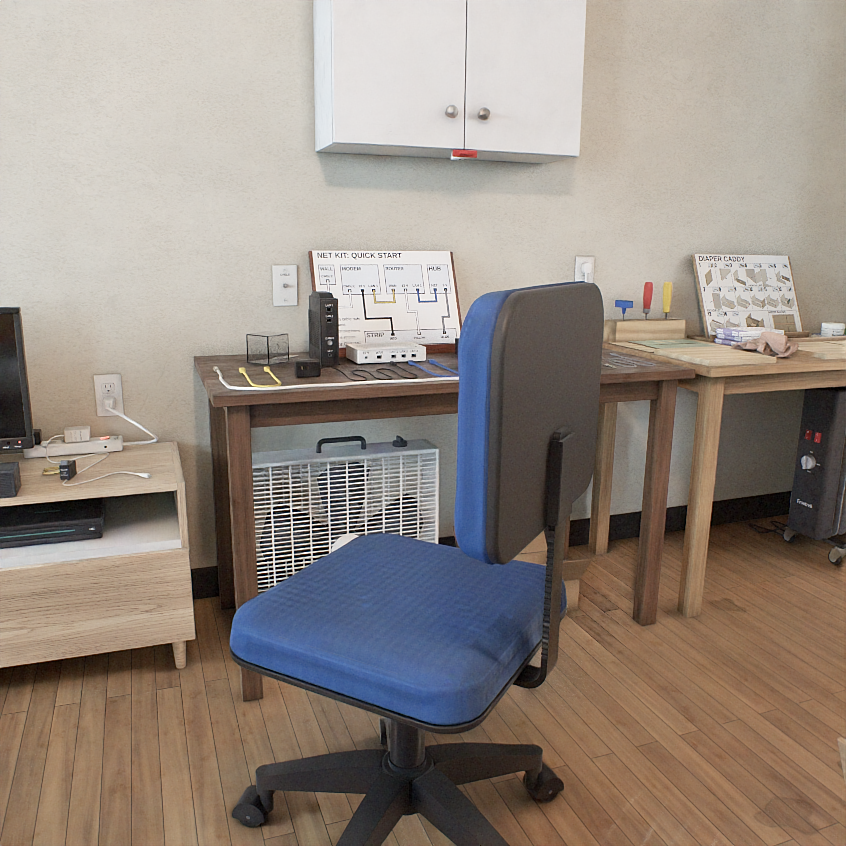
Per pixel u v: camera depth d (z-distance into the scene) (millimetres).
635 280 2583
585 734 1675
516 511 957
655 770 1557
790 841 1361
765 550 2706
